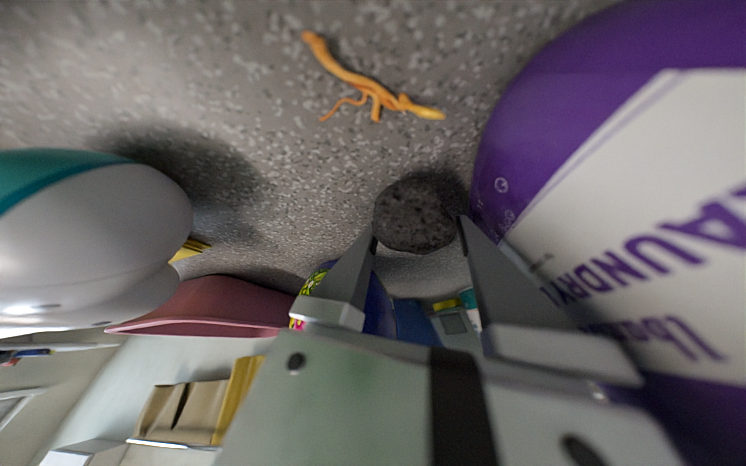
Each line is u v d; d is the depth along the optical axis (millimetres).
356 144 85
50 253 50
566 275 60
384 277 245
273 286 240
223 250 154
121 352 1252
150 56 53
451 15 52
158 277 97
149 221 65
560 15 54
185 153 80
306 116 73
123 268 67
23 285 52
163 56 54
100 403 998
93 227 54
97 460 697
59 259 52
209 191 100
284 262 182
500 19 54
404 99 66
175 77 58
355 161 93
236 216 119
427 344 293
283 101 68
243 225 128
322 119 74
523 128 60
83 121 66
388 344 63
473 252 83
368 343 65
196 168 87
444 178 108
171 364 1034
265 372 56
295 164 91
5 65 51
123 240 60
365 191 111
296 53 57
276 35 53
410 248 97
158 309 157
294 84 64
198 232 130
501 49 60
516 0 50
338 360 53
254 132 76
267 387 52
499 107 69
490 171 82
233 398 727
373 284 158
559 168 51
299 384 51
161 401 823
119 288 76
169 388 861
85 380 1120
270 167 91
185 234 85
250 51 55
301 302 83
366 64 61
